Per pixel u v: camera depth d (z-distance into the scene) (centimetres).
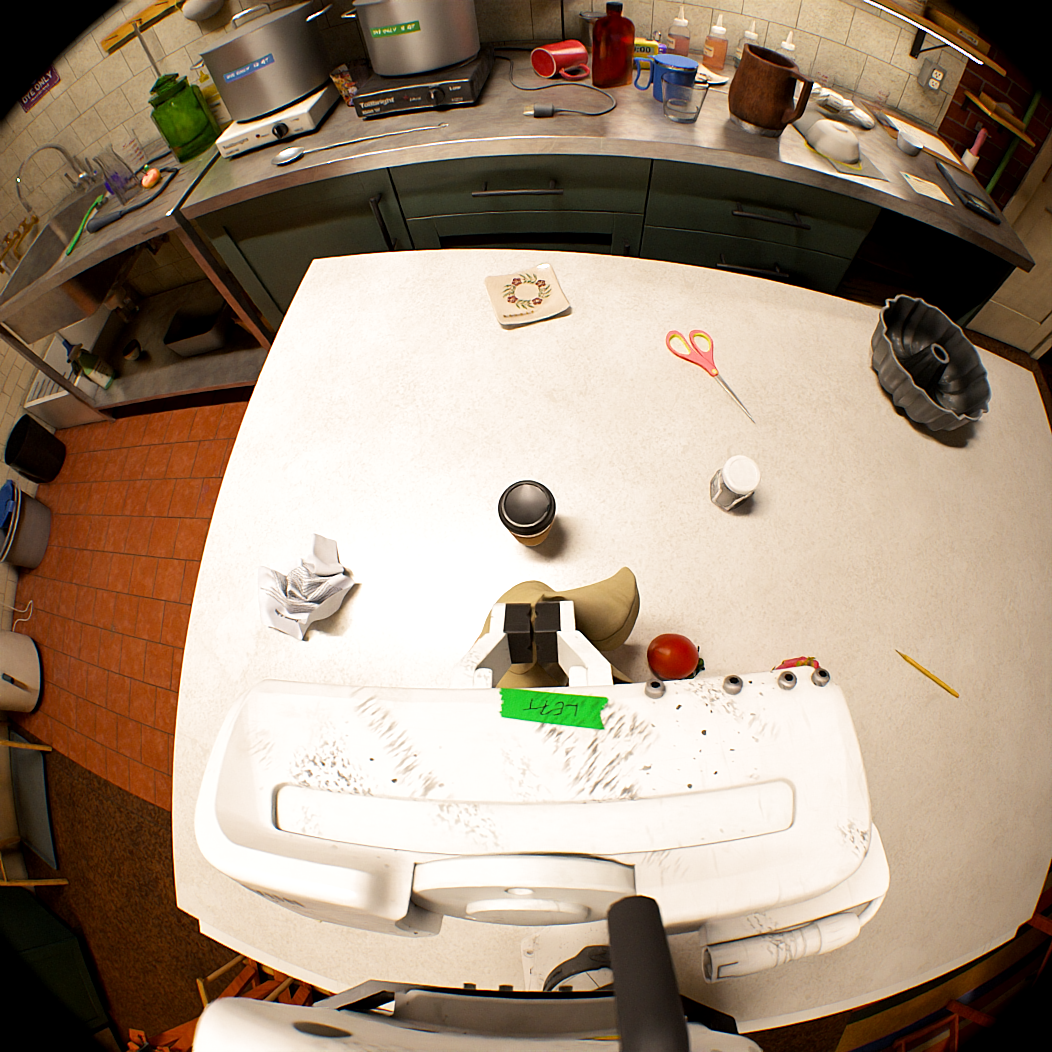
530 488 56.9
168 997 91.7
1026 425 67.3
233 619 65.1
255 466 72.1
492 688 14.8
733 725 12.8
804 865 9.0
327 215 85.2
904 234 110.5
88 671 134.2
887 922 45.3
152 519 150.1
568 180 77.9
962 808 49.4
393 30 54.6
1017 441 66.4
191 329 154.4
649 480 67.7
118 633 138.1
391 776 12.2
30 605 143.6
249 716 13.5
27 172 71.8
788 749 11.8
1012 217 89.3
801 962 45.5
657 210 82.9
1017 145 59.9
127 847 113.9
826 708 12.7
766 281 77.7
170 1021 86.3
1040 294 116.6
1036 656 54.6
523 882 8.7
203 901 51.6
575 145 68.1
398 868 9.9
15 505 129.5
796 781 11.0
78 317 100.0
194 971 98.7
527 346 75.1
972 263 82.2
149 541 147.6
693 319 75.4
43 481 162.2
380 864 9.7
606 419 70.7
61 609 142.1
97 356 141.0
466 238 94.5
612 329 75.3
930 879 46.5
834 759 11.3
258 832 10.3
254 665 63.0
